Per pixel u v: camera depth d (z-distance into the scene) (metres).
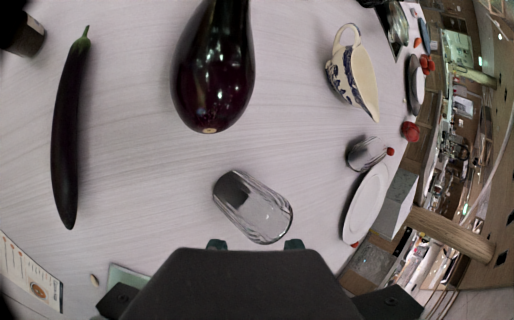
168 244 0.256
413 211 2.111
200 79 0.132
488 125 2.631
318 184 0.426
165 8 0.146
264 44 0.252
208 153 0.260
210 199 0.282
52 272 0.094
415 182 1.496
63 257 0.122
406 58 0.594
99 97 0.141
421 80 0.687
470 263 1.737
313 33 0.295
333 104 0.381
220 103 0.144
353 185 0.530
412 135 0.639
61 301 0.091
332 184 0.460
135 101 0.177
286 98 0.309
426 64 0.701
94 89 0.132
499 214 1.197
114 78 0.147
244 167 0.302
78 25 0.066
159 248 0.247
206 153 0.258
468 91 4.520
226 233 0.318
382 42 0.446
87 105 0.132
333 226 0.532
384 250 3.138
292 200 0.390
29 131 0.060
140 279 0.222
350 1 0.320
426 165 1.520
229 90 0.143
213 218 0.294
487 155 2.747
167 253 0.258
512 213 0.764
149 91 0.184
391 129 0.608
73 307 0.115
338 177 0.467
